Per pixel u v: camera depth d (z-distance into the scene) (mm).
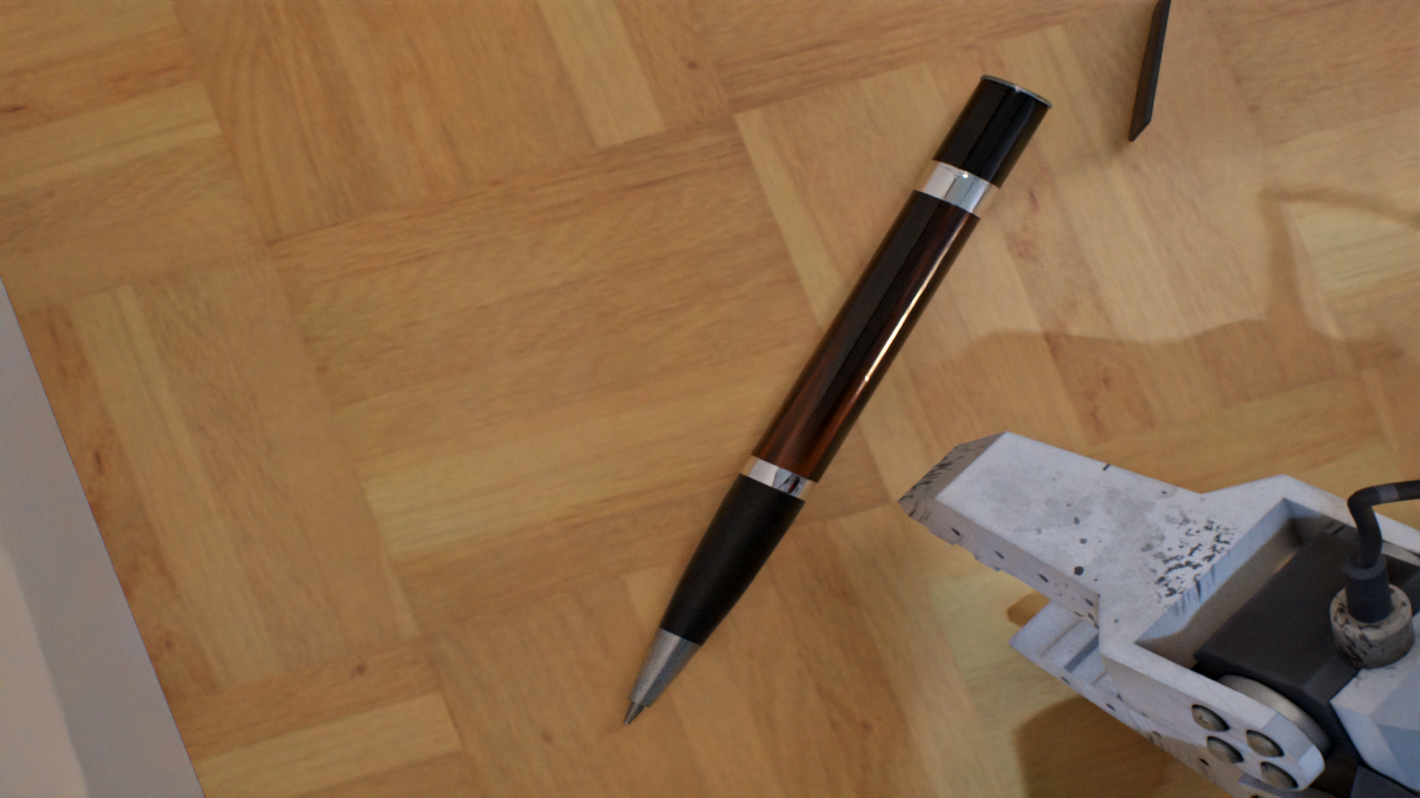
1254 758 559
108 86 656
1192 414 650
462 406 651
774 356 651
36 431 624
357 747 646
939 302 652
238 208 654
